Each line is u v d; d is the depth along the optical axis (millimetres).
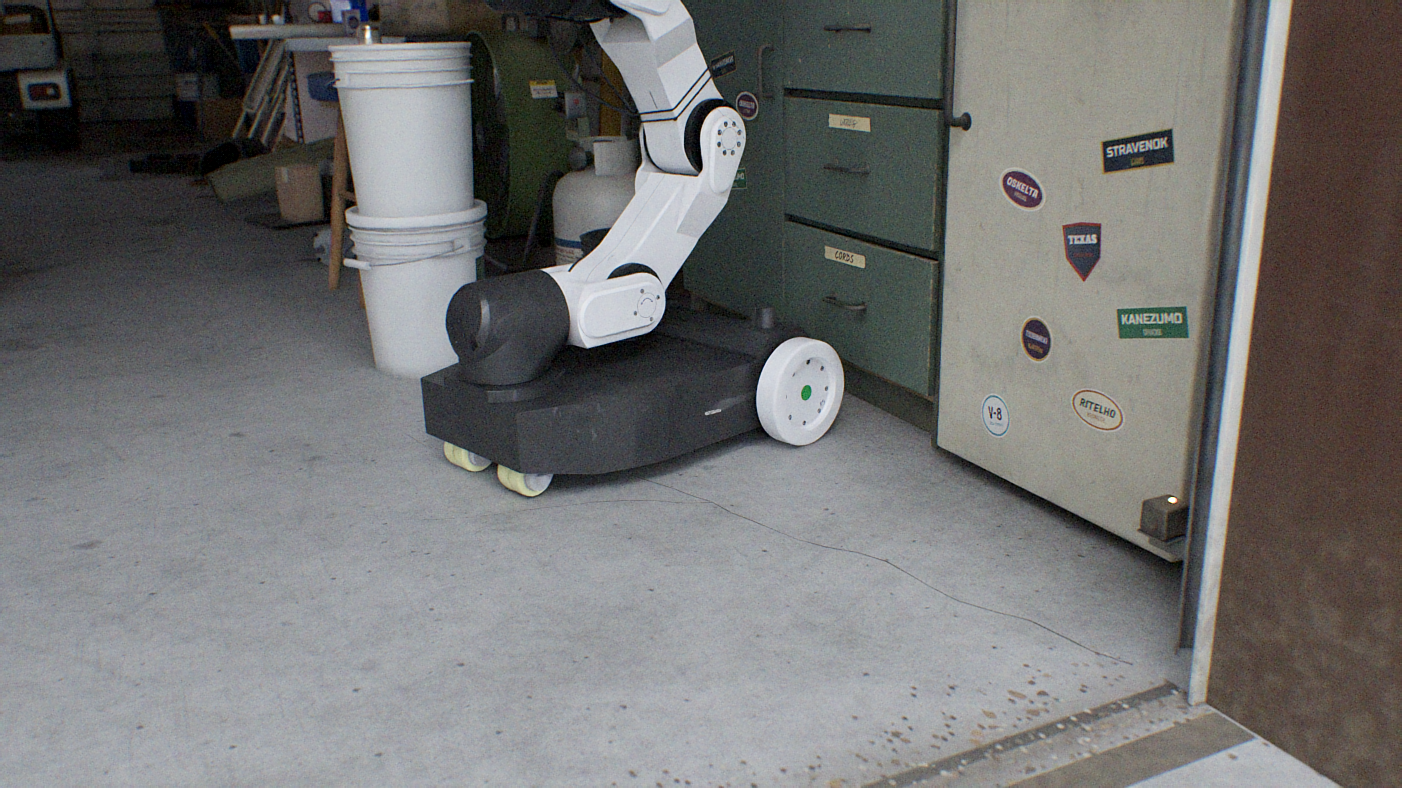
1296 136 1120
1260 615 1245
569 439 1917
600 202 3191
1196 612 1431
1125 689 1367
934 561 1702
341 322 3196
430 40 4820
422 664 1458
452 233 2580
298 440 2274
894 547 1750
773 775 1226
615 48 2082
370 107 2470
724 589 1633
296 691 1405
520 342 1932
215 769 1259
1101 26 1568
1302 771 1212
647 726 1318
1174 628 1500
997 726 1301
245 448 2237
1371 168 1057
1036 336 1779
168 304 3462
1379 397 1083
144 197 5808
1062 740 1274
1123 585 1616
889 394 2335
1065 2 1621
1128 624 1513
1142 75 1517
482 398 1931
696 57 2105
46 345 3030
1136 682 1381
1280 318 1167
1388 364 1070
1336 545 1149
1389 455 1083
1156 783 1199
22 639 1543
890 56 2058
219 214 5192
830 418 2209
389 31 5407
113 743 1310
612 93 3749
